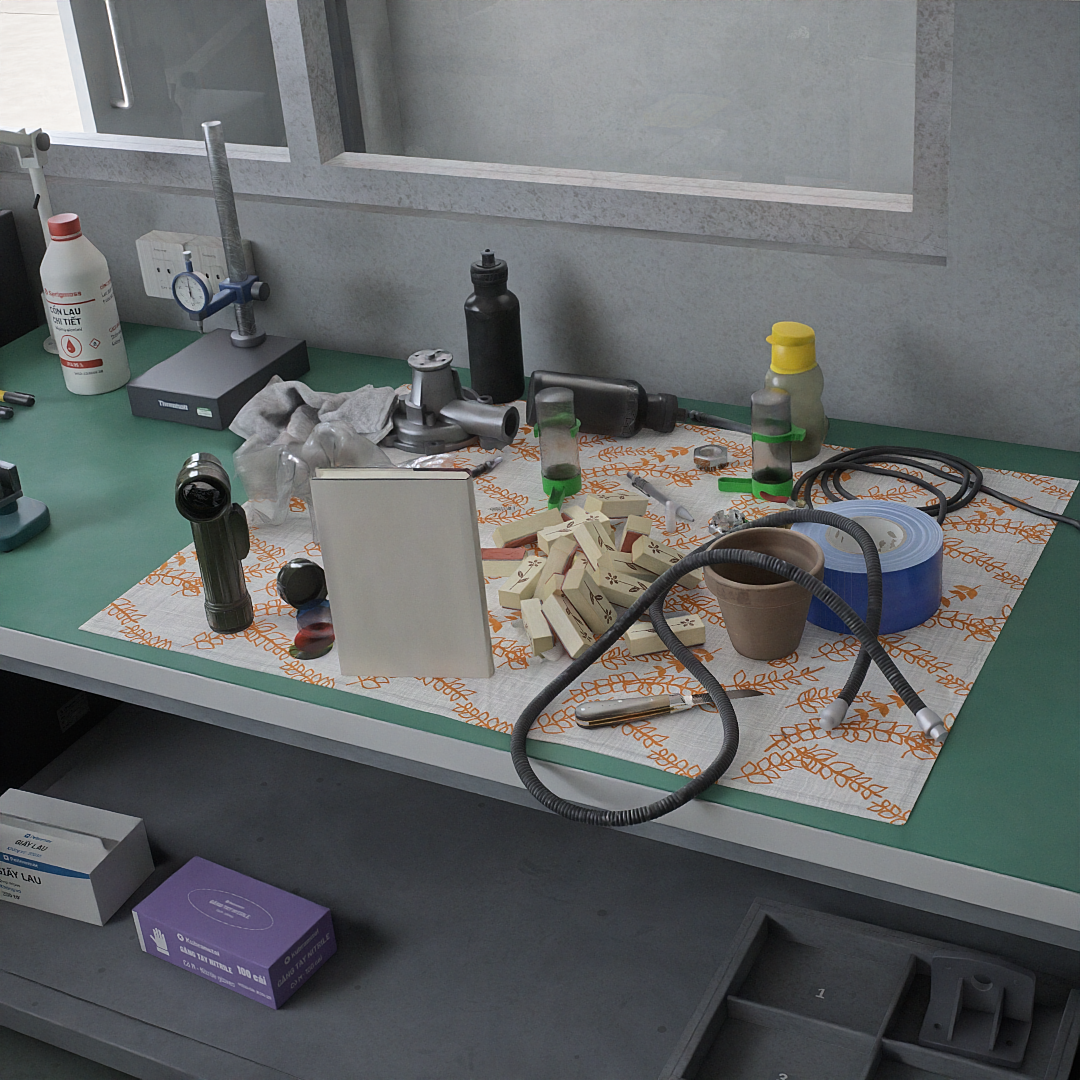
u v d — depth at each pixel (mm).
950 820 1437
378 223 2335
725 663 1664
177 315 2588
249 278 2324
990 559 1795
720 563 1676
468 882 2417
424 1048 2148
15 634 1843
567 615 1692
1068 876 1365
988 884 1387
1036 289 1947
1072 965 2181
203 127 2219
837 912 2301
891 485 1954
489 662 1670
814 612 1706
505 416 2094
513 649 1719
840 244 2066
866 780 1490
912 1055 2031
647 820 1477
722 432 2109
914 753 1518
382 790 2619
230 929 2263
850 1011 2127
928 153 1964
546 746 1575
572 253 2213
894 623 1682
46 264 2302
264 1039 2185
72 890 2388
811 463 2018
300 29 2285
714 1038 2102
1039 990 2101
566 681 1637
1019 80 1850
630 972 2235
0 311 2593
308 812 2586
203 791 2654
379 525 1611
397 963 2286
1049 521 1854
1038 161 1880
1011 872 1375
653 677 1656
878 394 2101
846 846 1438
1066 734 1526
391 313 2396
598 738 1576
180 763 2724
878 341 2069
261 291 2308
